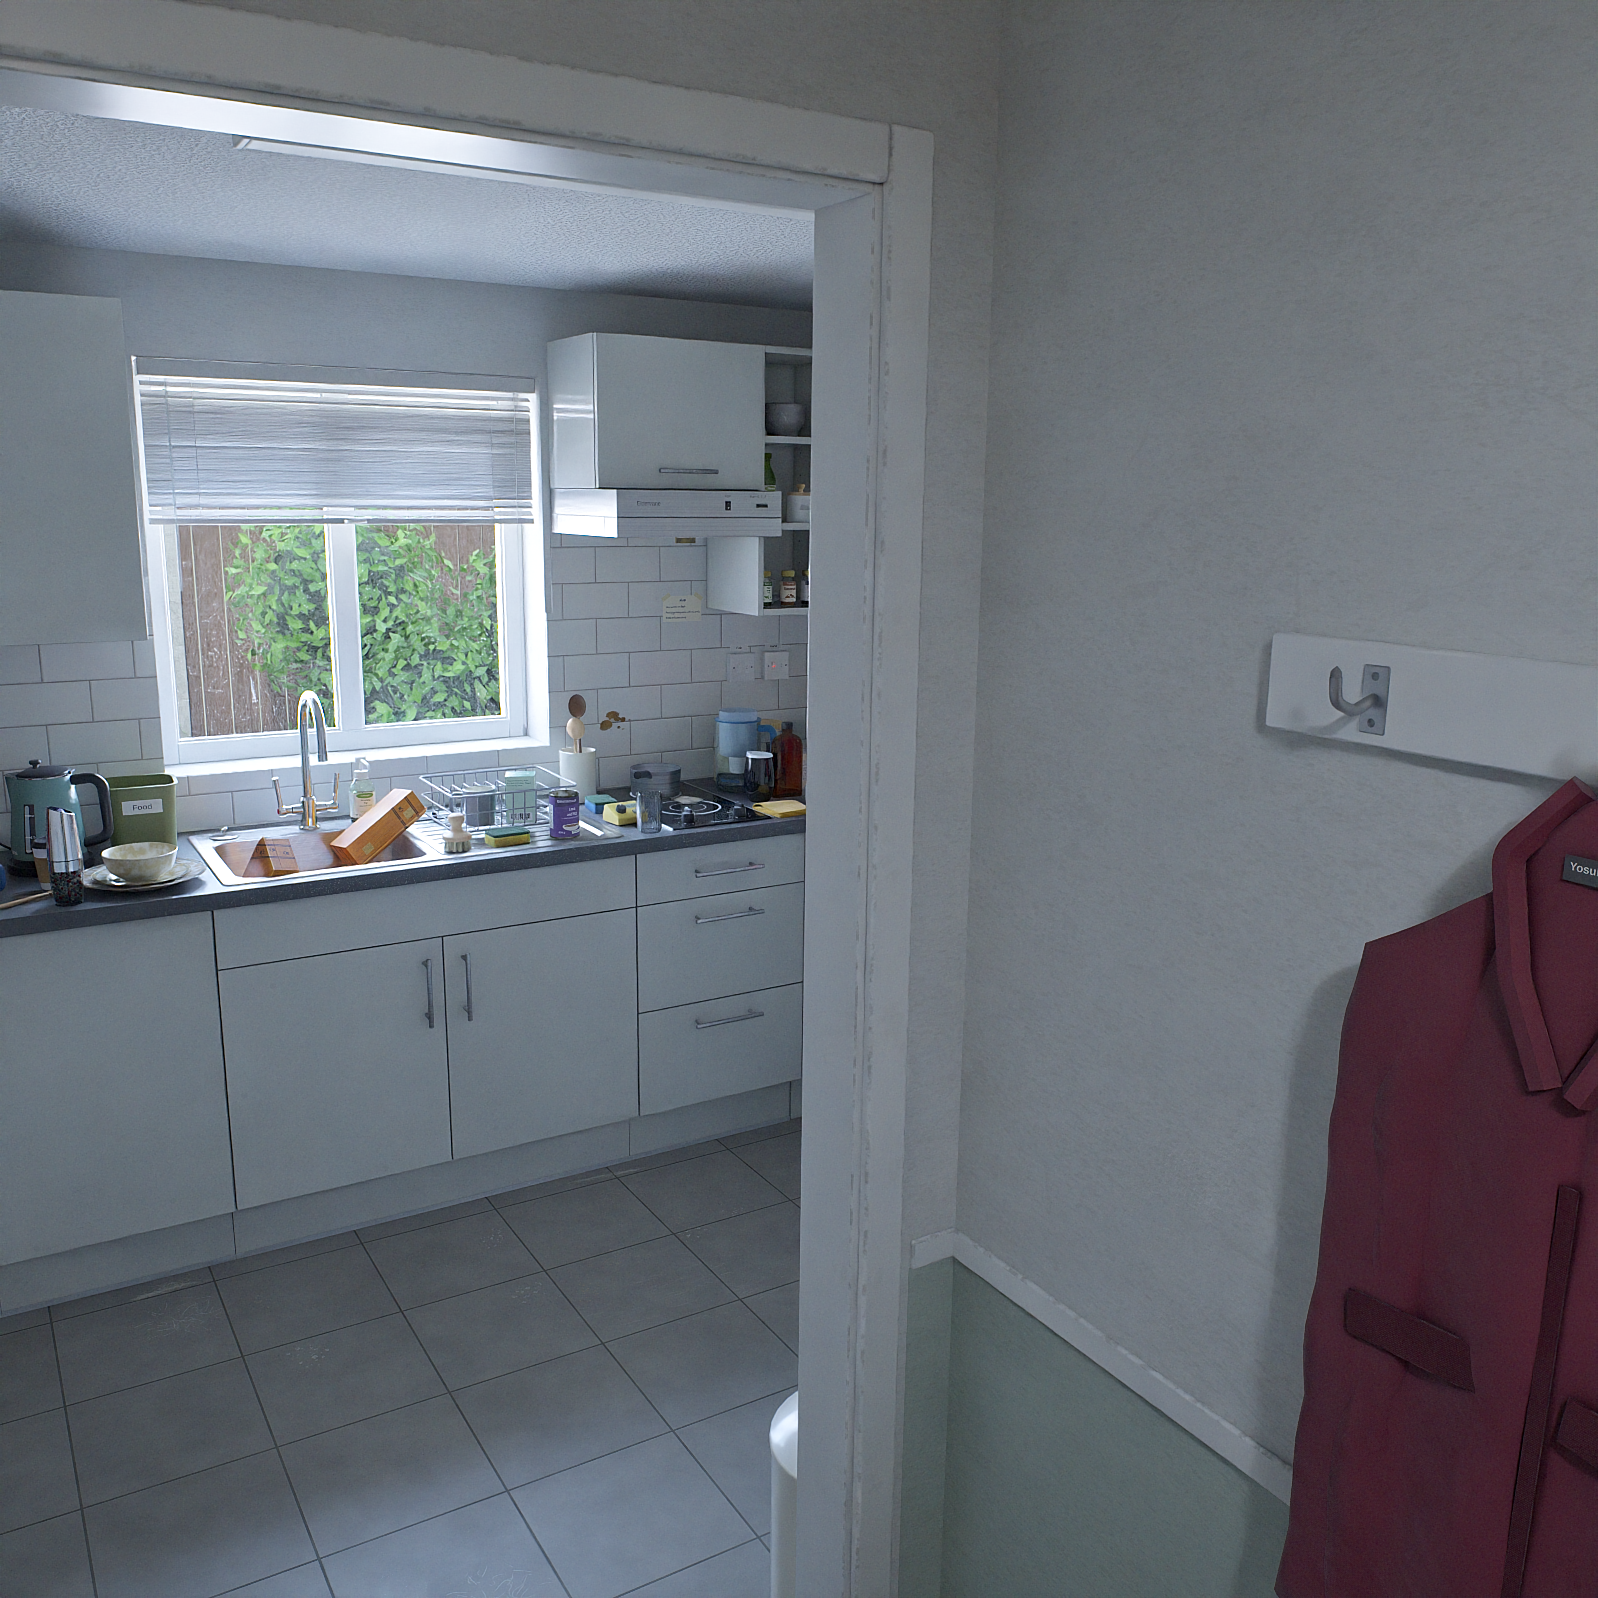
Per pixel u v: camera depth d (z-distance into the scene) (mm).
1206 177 1120
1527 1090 889
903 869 1409
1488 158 920
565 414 3699
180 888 3013
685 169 1182
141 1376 2823
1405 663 994
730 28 1167
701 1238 3388
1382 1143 989
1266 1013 1154
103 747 3375
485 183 2466
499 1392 2795
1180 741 1205
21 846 3073
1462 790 983
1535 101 890
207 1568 2322
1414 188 968
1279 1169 1158
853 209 1294
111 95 972
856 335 1310
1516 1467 925
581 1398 2781
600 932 3532
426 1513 2459
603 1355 2922
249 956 3087
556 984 3494
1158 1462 1317
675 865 3609
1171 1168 1265
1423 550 991
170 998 3015
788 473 4204
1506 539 937
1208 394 1141
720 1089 3813
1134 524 1225
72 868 2858
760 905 3770
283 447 3492
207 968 3045
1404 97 967
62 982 2896
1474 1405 944
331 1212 3364
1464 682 957
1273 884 1135
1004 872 1426
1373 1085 993
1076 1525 1430
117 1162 3020
